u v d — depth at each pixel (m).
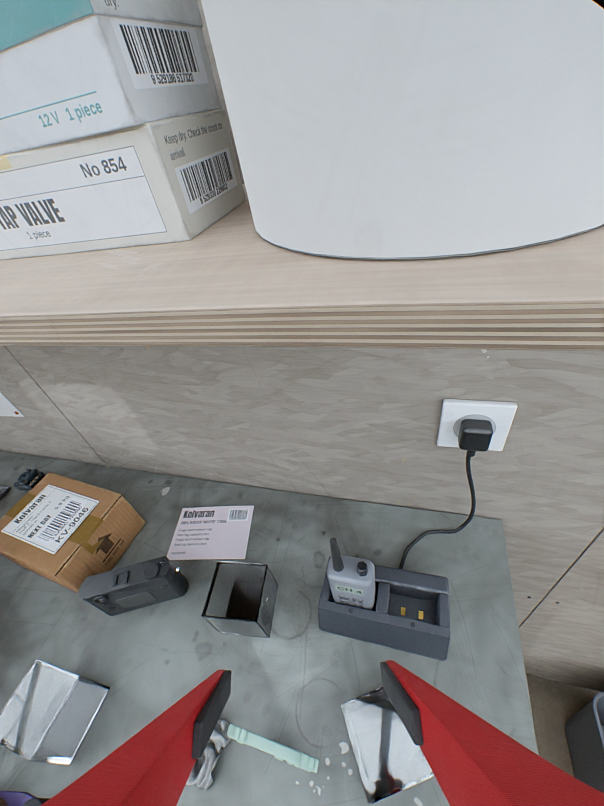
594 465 0.449
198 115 0.202
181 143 0.189
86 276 0.184
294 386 0.492
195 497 0.711
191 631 0.526
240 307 0.125
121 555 0.636
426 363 0.411
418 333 0.113
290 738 0.420
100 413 0.675
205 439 0.642
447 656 0.453
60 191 0.201
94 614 0.568
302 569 0.569
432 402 0.448
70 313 0.149
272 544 0.609
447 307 0.105
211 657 0.496
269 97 0.119
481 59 0.090
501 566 0.522
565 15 0.083
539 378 0.385
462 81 0.093
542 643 0.895
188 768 0.069
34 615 0.583
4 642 0.559
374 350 0.417
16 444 0.884
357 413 0.497
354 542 0.588
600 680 0.969
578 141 0.101
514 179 0.107
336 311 0.116
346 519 0.622
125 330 0.147
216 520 0.661
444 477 0.543
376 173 0.114
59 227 0.218
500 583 0.505
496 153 0.103
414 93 0.097
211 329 0.135
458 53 0.090
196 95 0.199
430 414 0.463
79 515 0.597
